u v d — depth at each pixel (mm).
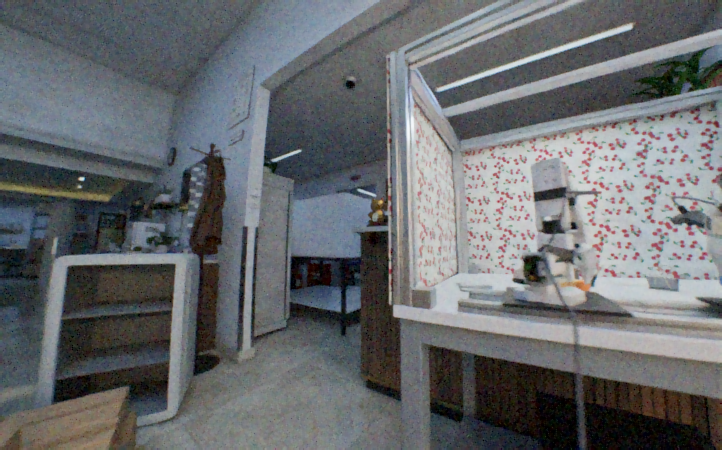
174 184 3053
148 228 2726
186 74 3215
